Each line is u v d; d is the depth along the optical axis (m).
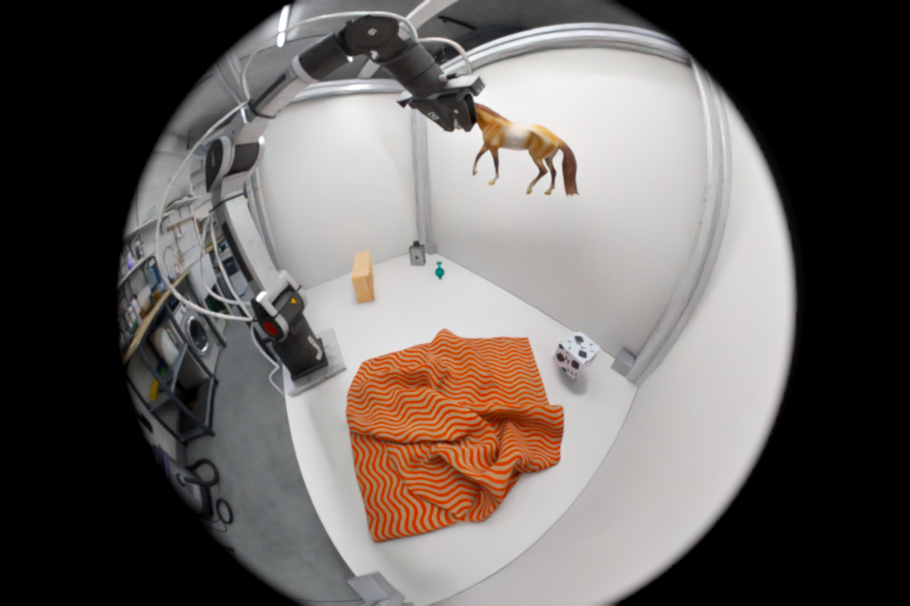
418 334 0.445
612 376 0.328
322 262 0.611
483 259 0.612
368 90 0.387
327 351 0.380
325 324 0.467
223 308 1.577
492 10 0.430
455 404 0.277
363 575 0.070
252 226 0.212
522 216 0.444
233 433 0.609
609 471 0.157
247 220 0.200
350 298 0.561
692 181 0.132
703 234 0.135
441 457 0.213
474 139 0.443
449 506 0.166
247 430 0.674
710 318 0.114
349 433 0.258
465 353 0.373
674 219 0.188
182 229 0.806
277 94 0.091
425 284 0.615
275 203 0.421
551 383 0.335
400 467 0.209
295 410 0.272
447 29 0.768
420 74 0.149
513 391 0.327
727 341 0.066
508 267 0.543
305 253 0.558
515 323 0.470
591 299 0.378
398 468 0.208
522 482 0.204
